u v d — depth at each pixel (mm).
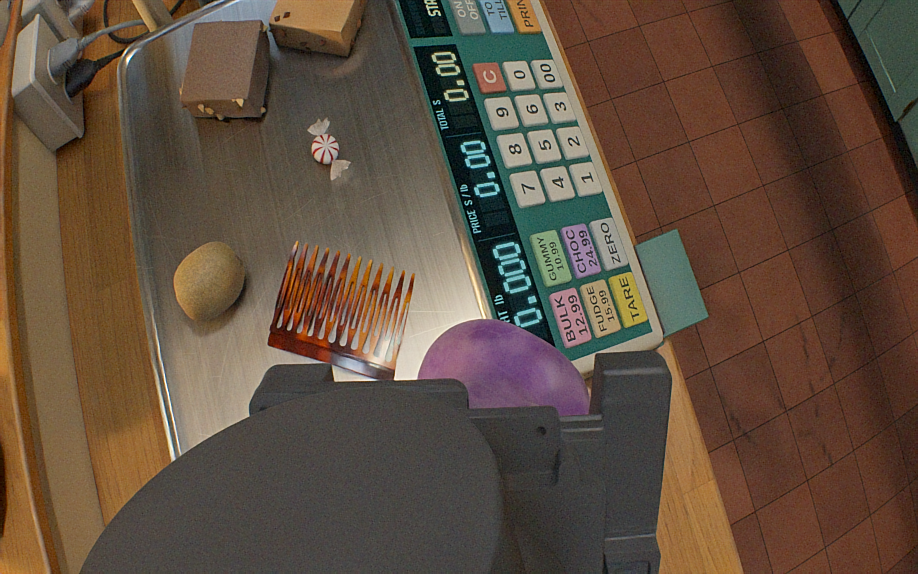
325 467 80
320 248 467
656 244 570
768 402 1480
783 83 1669
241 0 514
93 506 515
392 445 81
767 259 1557
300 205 474
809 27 1717
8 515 395
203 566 69
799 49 1697
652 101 1645
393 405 88
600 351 512
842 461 1448
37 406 464
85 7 591
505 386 322
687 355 1503
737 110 1646
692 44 1687
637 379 183
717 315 1524
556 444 168
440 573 61
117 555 74
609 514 198
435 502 70
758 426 1467
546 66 581
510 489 166
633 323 529
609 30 1689
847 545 1402
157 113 490
